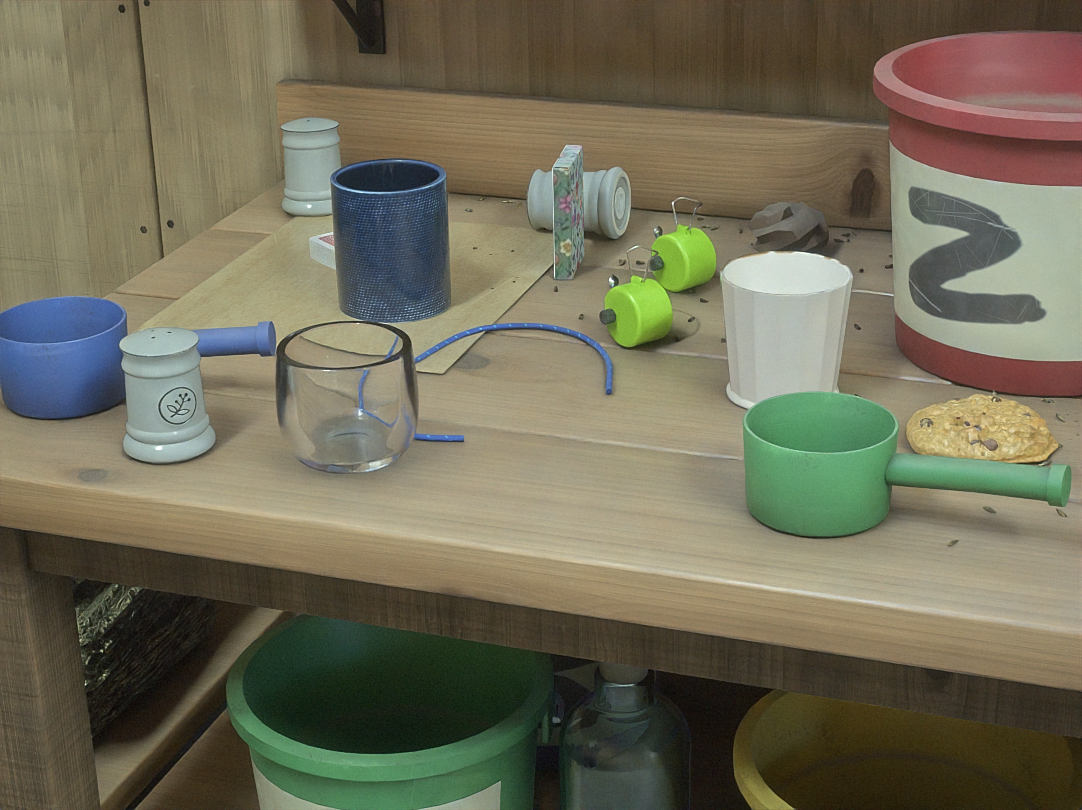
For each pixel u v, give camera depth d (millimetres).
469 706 1616
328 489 1271
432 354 1466
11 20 1925
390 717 1635
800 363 1344
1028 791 1456
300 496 1262
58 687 1448
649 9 1714
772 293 1406
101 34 1899
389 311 1518
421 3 1780
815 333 1337
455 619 1290
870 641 1136
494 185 1802
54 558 1381
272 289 1597
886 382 1408
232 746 1782
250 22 1843
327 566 1241
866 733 1509
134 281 1627
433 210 1504
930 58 1464
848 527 1193
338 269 1532
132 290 1608
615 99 1755
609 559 1178
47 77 1937
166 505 1264
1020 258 1335
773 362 1345
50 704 1440
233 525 1252
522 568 1194
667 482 1270
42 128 1961
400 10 1790
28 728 1439
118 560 1363
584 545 1195
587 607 1190
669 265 1569
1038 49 1485
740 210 1734
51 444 1342
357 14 1798
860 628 1135
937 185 1351
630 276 1613
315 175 1749
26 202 2000
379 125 1817
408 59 1805
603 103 1747
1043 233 1323
